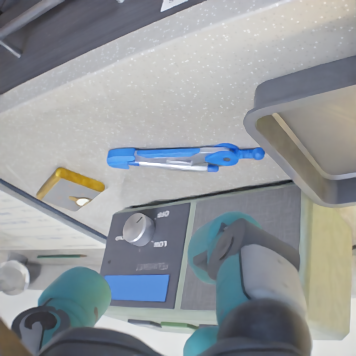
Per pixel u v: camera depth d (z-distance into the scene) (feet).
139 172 1.434
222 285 0.402
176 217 1.479
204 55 0.879
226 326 0.353
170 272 1.385
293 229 1.177
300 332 0.327
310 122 1.014
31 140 1.343
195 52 0.875
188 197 1.561
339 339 1.308
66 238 2.186
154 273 1.427
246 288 0.367
